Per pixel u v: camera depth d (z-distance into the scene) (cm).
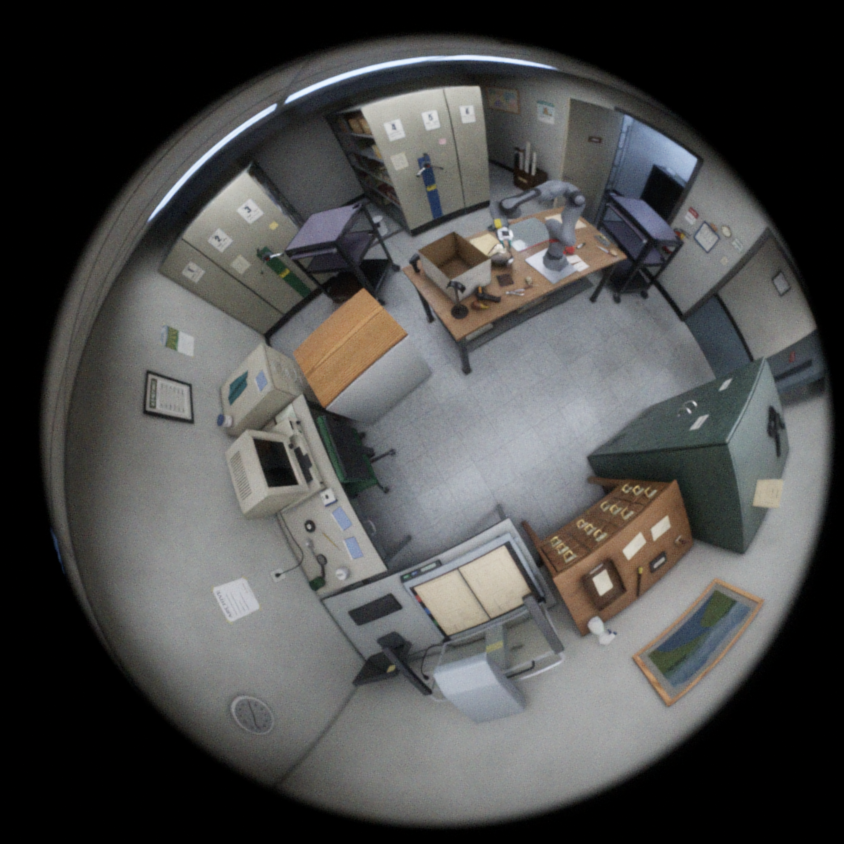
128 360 65.6
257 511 119.1
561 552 109.8
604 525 105.3
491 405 220.5
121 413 57.8
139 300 71.3
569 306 218.0
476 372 226.4
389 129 104.0
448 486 218.4
